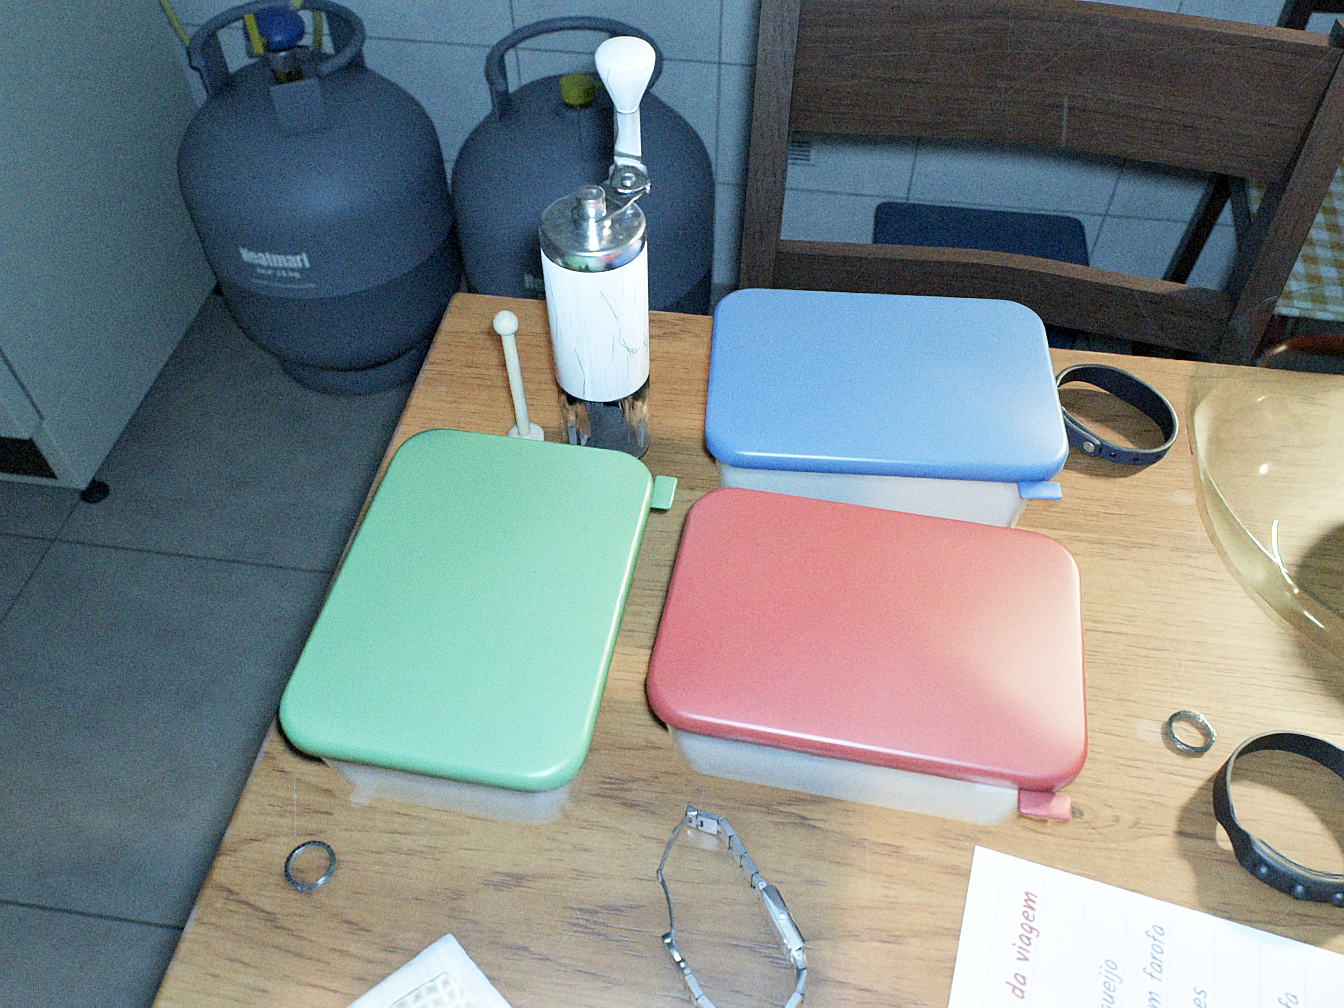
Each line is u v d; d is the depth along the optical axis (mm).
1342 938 454
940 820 487
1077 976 445
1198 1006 437
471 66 1661
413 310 1623
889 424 544
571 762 431
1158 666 537
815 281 820
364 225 1477
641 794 495
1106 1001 439
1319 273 1203
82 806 1303
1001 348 579
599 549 495
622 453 533
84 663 1427
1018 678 453
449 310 706
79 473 1504
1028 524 593
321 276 1509
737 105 1647
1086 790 496
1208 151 713
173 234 1662
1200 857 476
